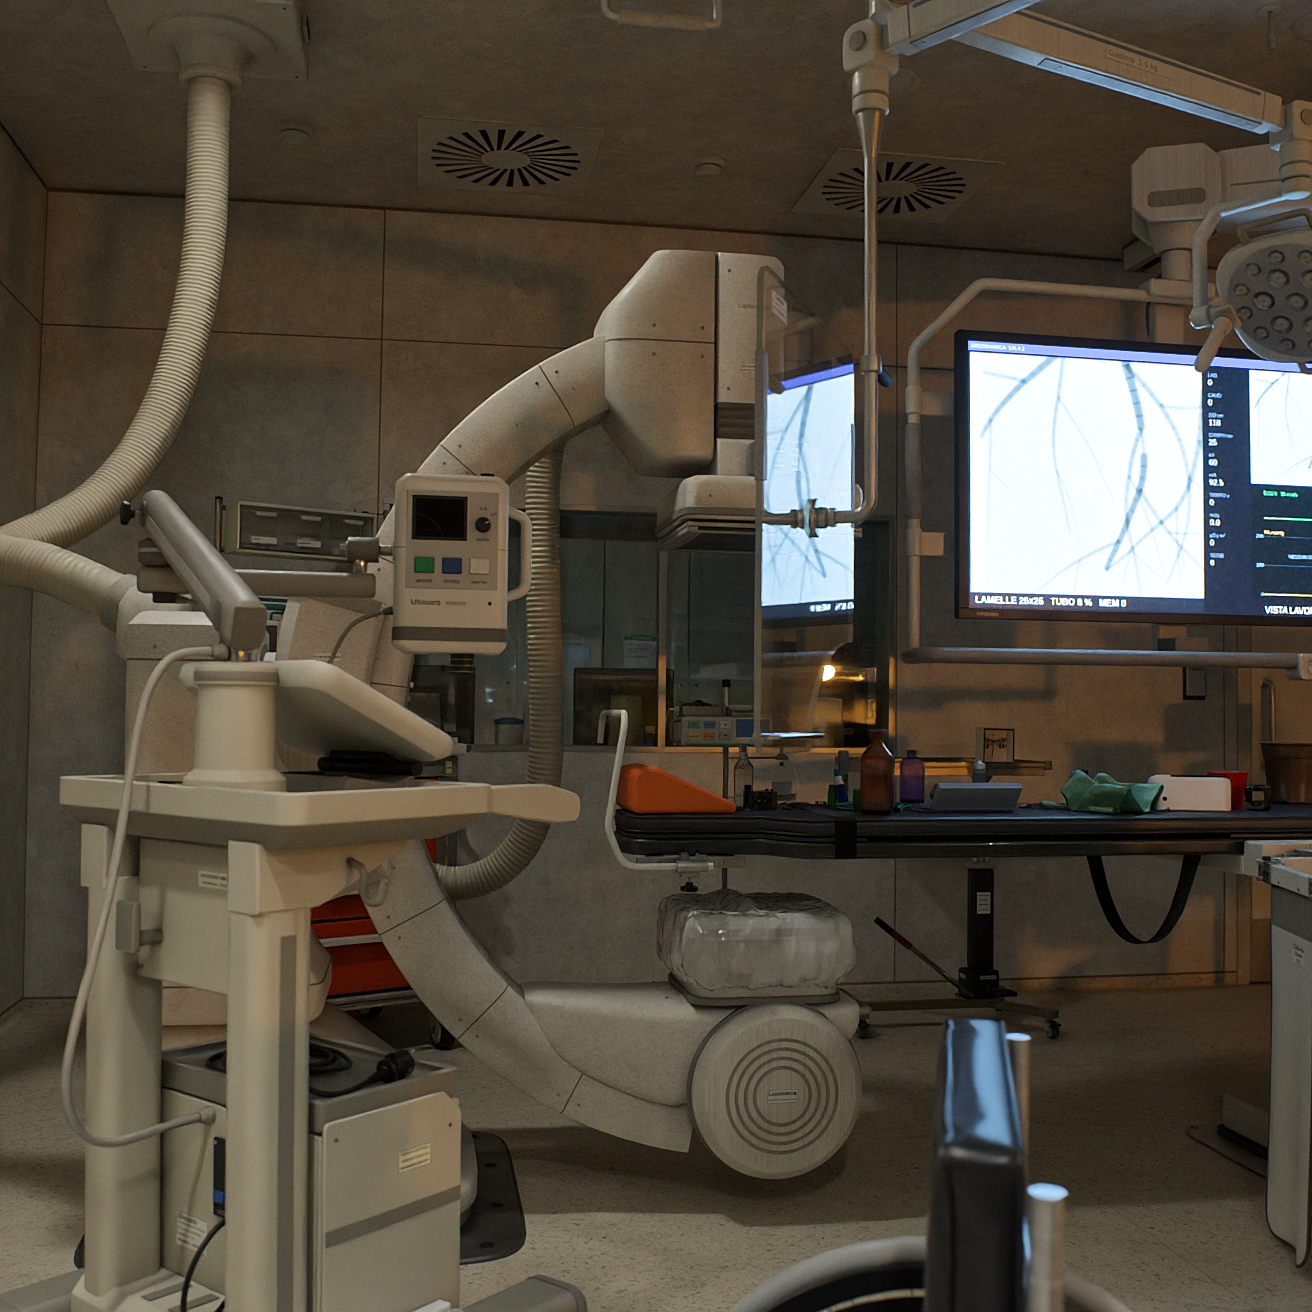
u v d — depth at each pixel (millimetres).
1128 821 3156
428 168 4851
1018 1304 879
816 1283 1360
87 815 1890
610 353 3109
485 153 4716
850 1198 3162
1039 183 4936
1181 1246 2865
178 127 4519
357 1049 2037
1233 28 3766
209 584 1869
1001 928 5547
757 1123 2988
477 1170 3313
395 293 5248
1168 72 2693
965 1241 889
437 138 4591
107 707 5020
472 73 4128
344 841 1730
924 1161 3429
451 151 4700
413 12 3758
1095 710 5649
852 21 3784
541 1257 2799
